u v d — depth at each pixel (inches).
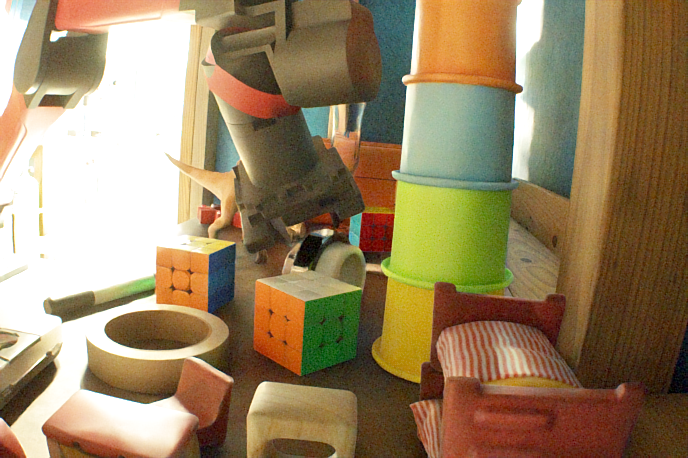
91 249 89.86
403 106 56.28
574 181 16.39
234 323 17.60
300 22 13.35
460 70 13.42
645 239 13.46
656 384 14.03
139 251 25.35
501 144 13.87
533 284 25.87
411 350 14.59
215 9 13.42
